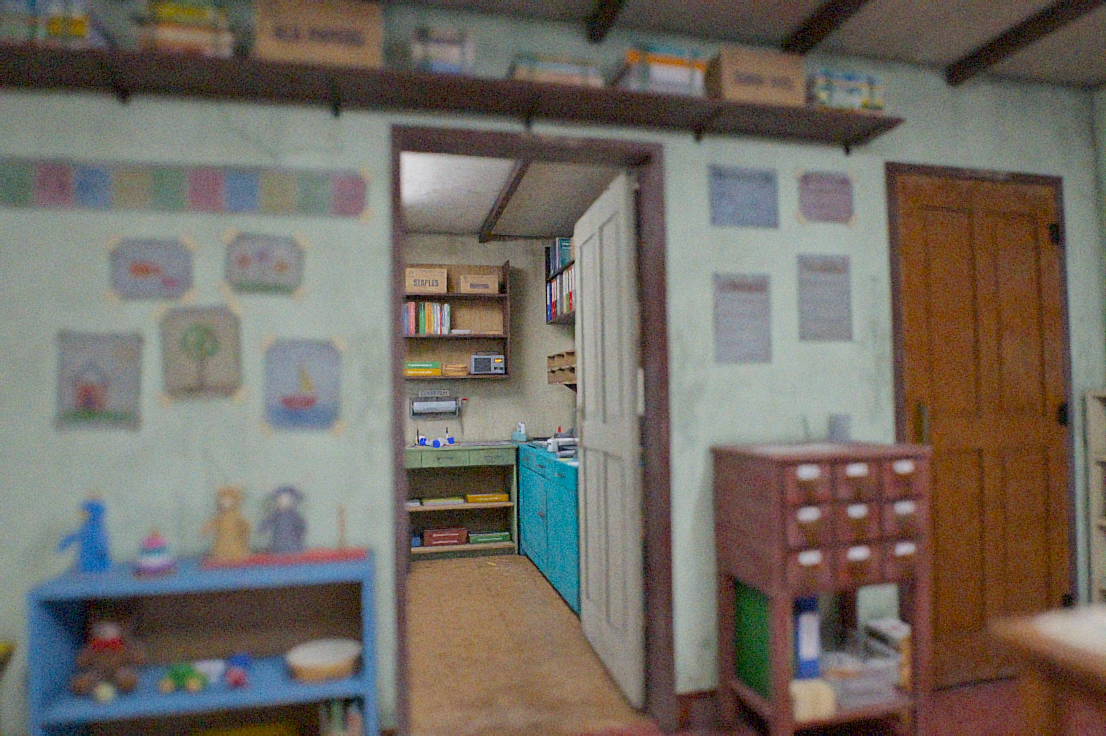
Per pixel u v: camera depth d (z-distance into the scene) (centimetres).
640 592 247.4
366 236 213.6
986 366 265.3
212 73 190.5
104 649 178.4
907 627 239.8
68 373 192.8
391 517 212.4
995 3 221.1
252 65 186.7
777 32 240.4
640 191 248.5
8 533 188.0
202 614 198.4
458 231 529.7
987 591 261.9
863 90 232.3
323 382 208.9
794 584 197.5
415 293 503.1
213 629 198.9
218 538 188.4
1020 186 272.6
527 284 547.2
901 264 257.8
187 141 202.5
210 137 204.0
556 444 424.1
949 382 261.5
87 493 180.1
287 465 205.9
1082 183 281.5
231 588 200.5
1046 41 245.6
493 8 223.0
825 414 248.8
